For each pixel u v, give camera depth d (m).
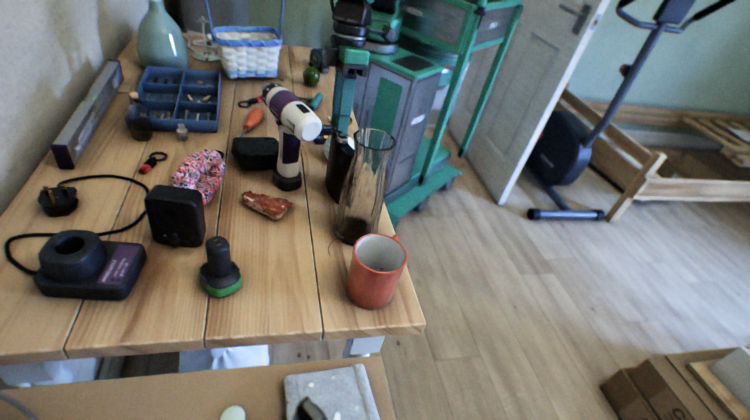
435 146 1.708
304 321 0.581
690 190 2.203
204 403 0.462
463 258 1.850
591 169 2.788
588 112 2.463
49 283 0.520
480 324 1.576
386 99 1.464
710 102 3.139
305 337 0.576
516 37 2.066
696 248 2.270
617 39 2.607
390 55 1.463
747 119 3.274
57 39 0.845
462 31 1.405
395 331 0.613
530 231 2.104
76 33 0.930
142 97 0.970
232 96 1.065
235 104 1.034
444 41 1.465
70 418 0.427
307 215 0.758
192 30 1.810
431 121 2.900
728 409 1.171
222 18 1.778
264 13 2.104
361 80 1.498
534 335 1.583
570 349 1.562
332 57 0.762
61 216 0.647
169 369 1.225
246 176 0.814
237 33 1.175
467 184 2.341
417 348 1.442
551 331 1.614
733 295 2.006
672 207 2.585
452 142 2.710
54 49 0.833
